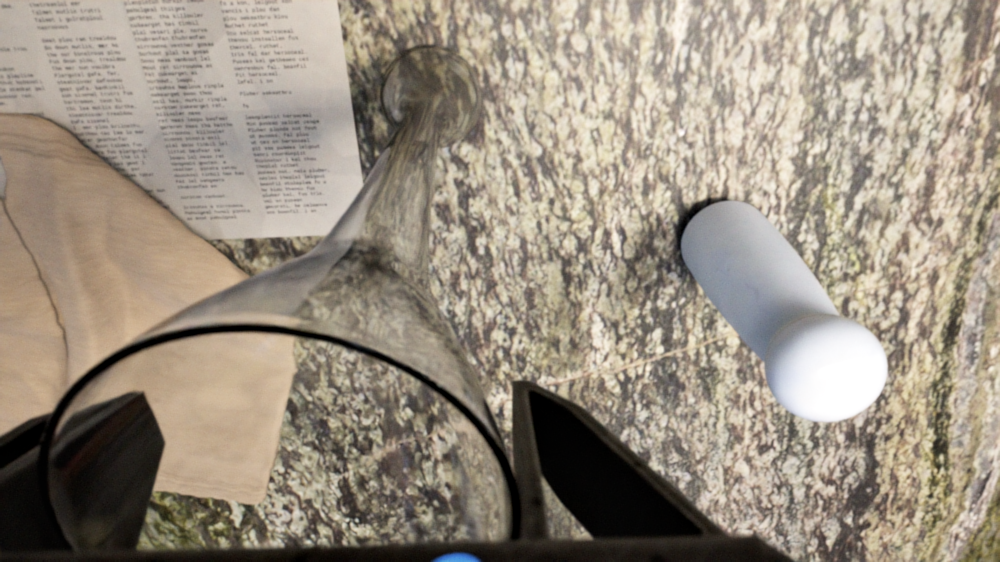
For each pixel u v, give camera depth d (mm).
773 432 451
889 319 406
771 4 315
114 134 343
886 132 347
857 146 351
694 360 420
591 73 330
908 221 373
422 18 317
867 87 335
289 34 319
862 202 367
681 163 354
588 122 343
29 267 375
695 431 450
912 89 336
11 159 342
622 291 394
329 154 349
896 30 322
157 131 342
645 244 378
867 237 378
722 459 463
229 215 366
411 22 317
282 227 370
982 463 468
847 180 360
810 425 448
